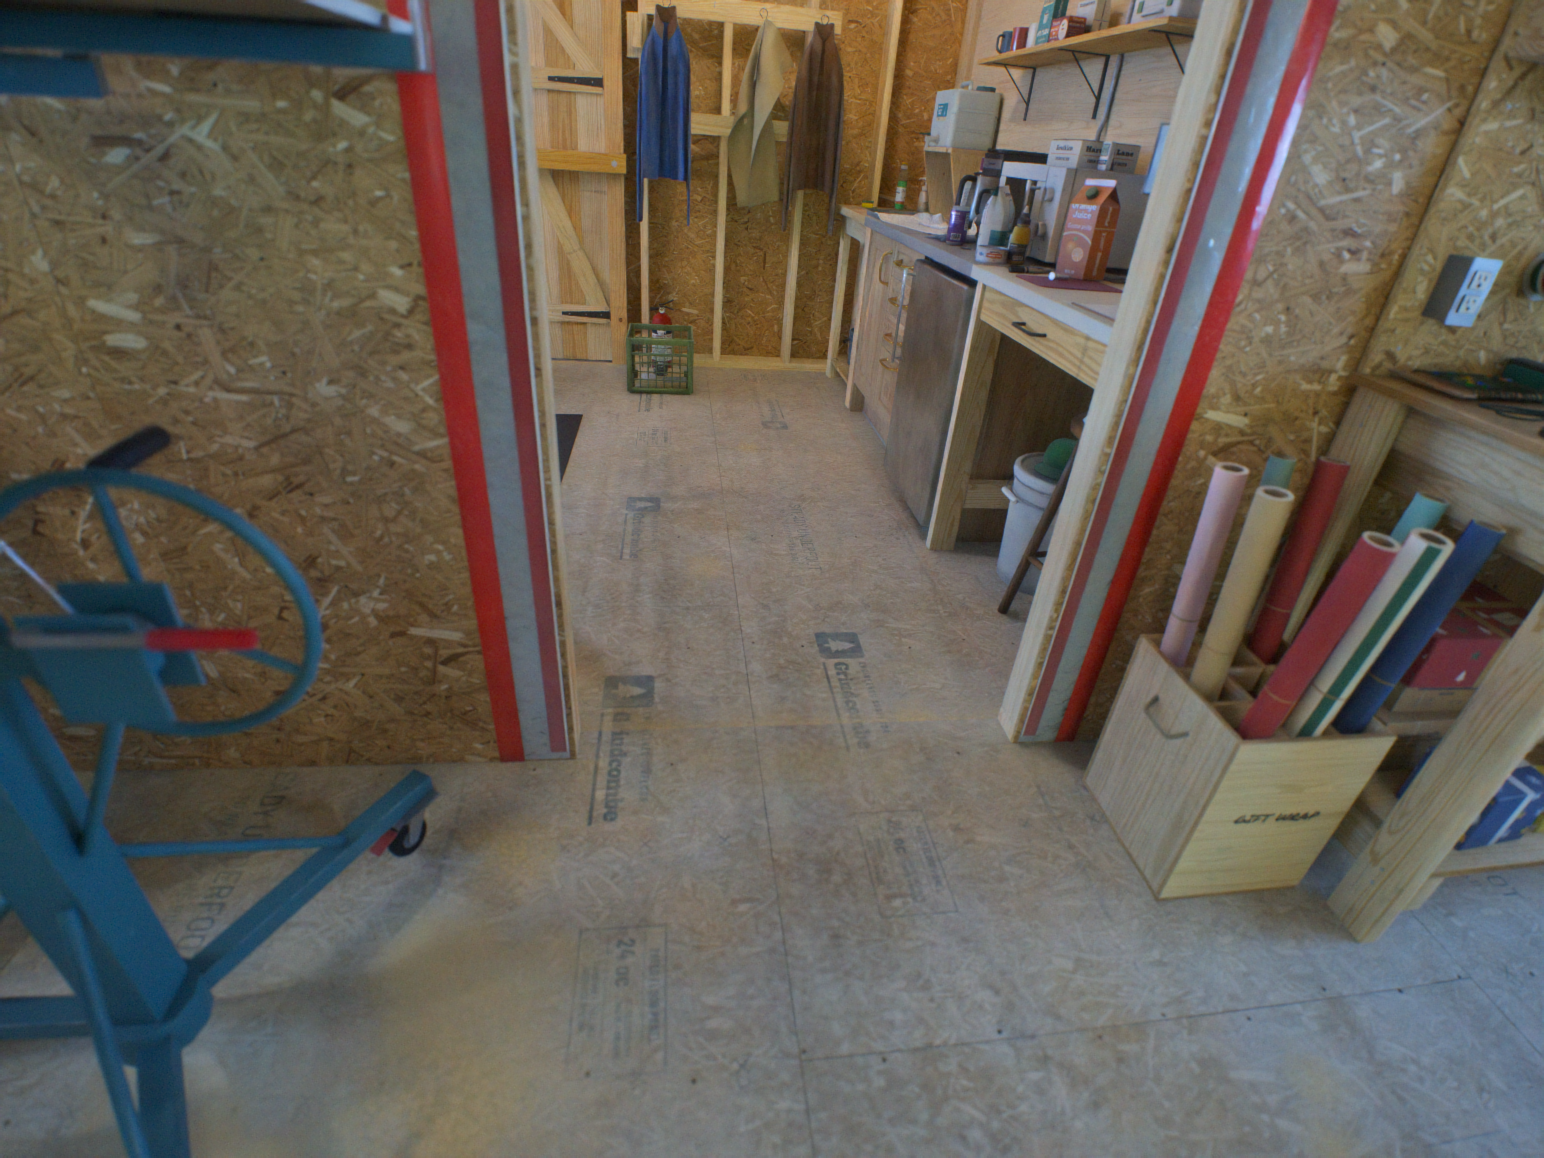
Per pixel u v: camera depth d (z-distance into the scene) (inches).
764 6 133.17
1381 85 42.05
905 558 95.70
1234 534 57.73
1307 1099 41.91
